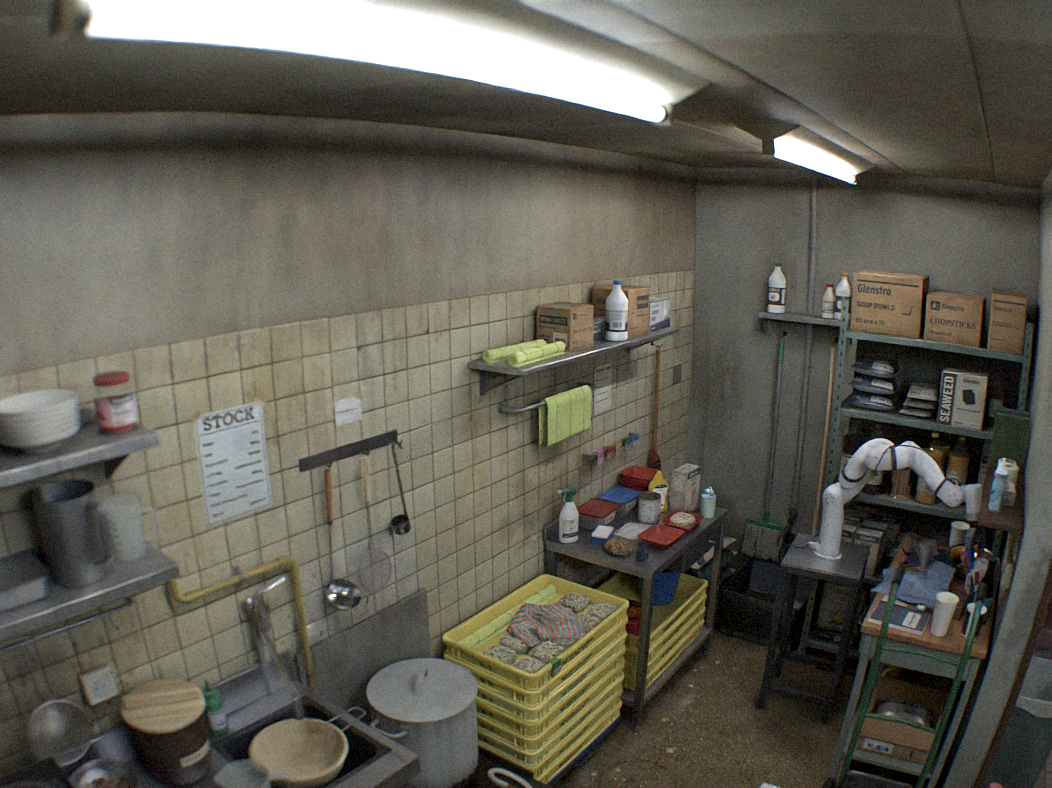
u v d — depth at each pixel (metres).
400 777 1.693
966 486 2.400
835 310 3.401
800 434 3.684
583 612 2.837
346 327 2.090
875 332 2.978
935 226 3.085
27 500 1.381
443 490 2.529
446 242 2.371
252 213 1.779
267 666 1.950
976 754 2.021
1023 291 2.865
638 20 0.965
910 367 3.297
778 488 3.851
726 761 2.721
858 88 1.297
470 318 2.520
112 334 1.520
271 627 1.998
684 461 4.151
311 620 2.117
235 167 1.713
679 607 3.168
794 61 1.139
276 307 1.887
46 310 1.375
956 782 2.075
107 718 1.567
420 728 2.006
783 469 3.815
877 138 2.012
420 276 2.300
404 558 2.414
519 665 2.415
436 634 2.598
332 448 2.109
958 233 3.019
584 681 2.595
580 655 2.535
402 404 2.316
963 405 2.768
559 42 1.037
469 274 2.483
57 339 1.407
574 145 2.890
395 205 2.170
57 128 1.311
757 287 3.723
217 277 1.728
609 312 2.919
